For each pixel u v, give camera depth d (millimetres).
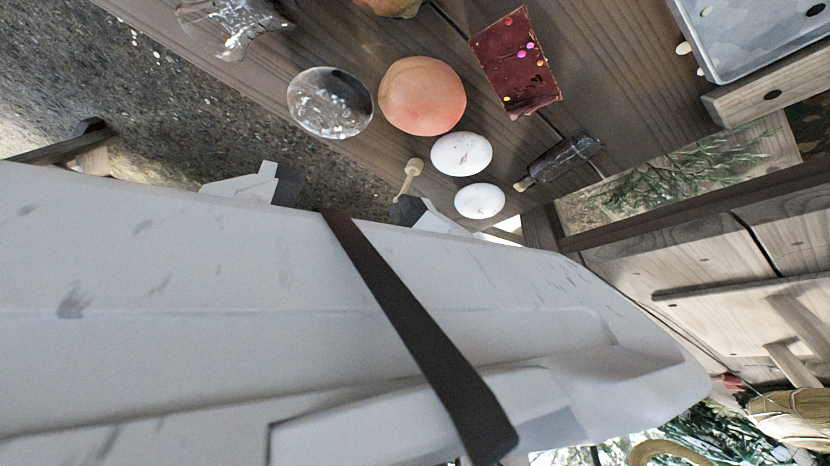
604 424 51
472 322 65
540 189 356
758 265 286
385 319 55
